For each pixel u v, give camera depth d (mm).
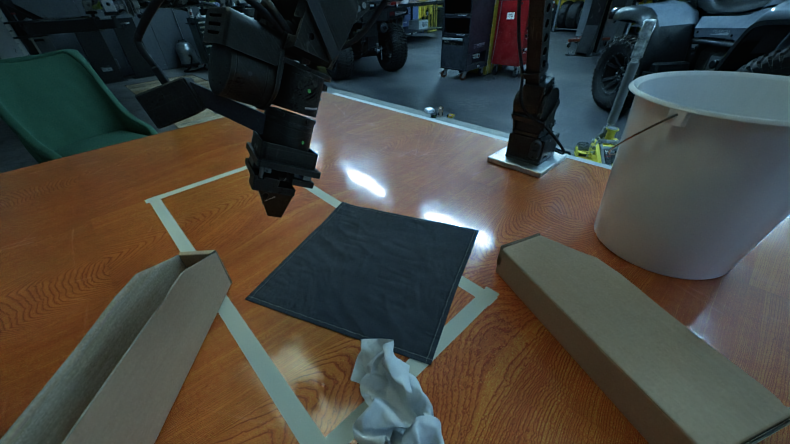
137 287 426
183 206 780
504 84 4432
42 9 5192
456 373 415
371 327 475
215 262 510
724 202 429
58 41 5448
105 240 682
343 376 418
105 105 1971
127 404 329
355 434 337
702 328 451
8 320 518
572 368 413
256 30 289
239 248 640
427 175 853
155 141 1152
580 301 424
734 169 402
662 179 463
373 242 635
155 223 726
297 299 525
